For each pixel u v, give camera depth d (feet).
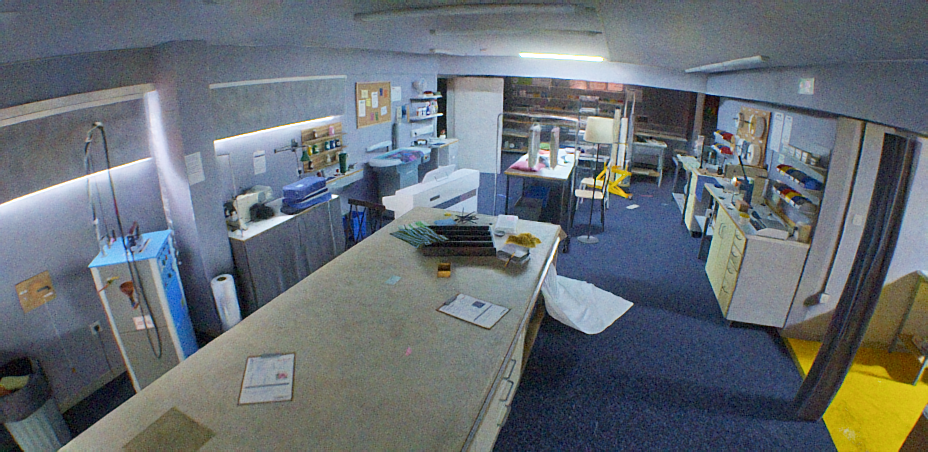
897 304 8.421
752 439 7.018
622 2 5.240
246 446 4.158
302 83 13.703
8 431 5.631
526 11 6.120
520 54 19.005
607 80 20.616
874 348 9.041
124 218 8.535
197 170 9.087
